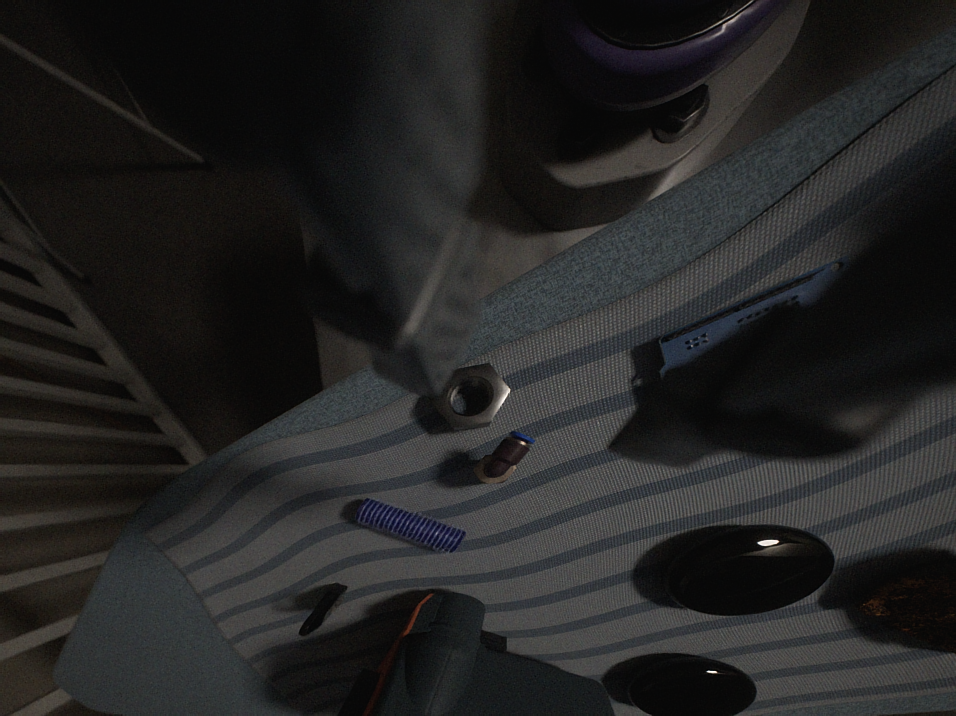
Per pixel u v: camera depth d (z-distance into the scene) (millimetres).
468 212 260
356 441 189
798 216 117
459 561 213
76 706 1199
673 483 167
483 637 210
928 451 141
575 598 209
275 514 225
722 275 128
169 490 235
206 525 242
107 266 907
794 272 124
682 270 130
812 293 119
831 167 111
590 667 232
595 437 164
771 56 177
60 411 1697
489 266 273
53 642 1267
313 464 201
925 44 99
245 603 273
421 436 180
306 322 872
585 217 240
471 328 58
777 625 190
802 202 116
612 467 169
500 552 204
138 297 928
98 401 871
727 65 165
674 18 151
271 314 880
